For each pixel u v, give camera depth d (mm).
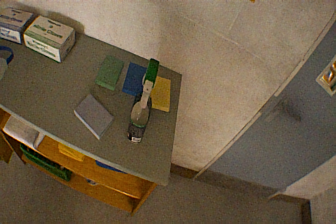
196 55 751
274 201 1757
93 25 718
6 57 547
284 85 751
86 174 855
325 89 698
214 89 858
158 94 701
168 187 1488
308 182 1411
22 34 586
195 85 862
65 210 1114
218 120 1002
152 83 409
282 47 636
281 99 815
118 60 715
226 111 944
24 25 582
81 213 1152
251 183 1507
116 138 581
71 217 1109
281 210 1727
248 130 1018
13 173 1047
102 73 659
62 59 638
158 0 617
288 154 1126
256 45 662
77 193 1209
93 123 556
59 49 590
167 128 665
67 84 605
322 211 1483
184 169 1476
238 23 620
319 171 1248
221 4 586
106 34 743
